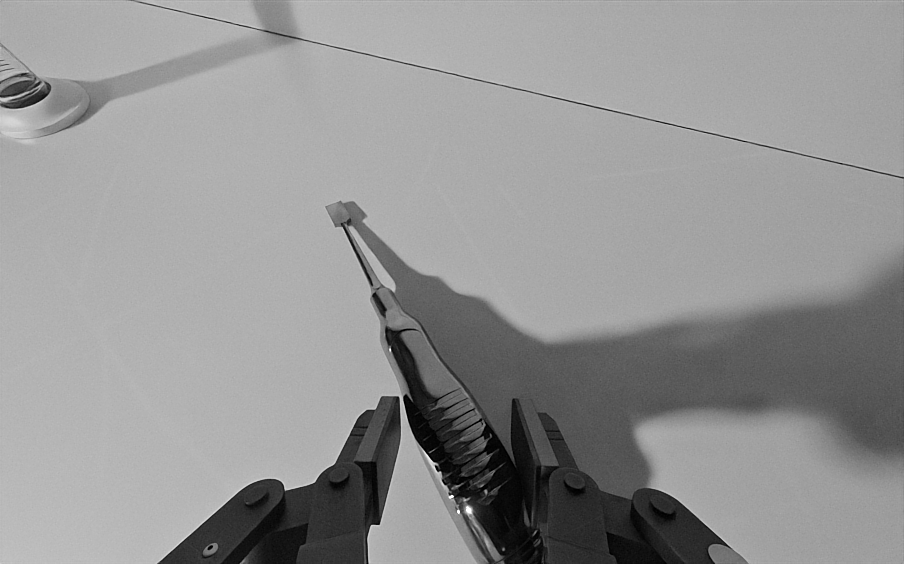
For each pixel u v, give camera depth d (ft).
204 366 0.467
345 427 0.441
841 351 0.518
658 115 0.726
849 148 0.674
